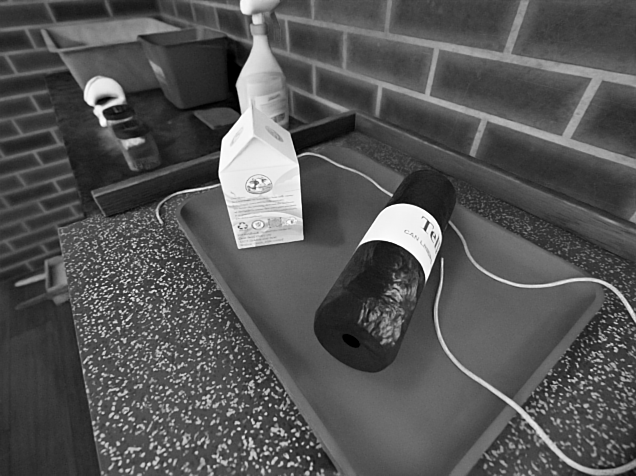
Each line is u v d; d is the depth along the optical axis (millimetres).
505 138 438
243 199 328
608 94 335
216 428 245
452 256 357
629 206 359
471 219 388
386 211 313
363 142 615
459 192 479
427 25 461
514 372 252
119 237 418
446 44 450
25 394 1200
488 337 280
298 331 289
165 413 254
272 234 367
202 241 374
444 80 475
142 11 1385
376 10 519
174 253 393
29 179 1461
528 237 400
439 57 466
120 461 230
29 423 1124
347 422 232
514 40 383
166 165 671
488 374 256
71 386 1219
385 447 219
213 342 300
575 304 298
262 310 306
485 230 376
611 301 325
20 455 1051
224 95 962
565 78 358
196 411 254
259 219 349
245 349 294
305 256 362
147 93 1044
